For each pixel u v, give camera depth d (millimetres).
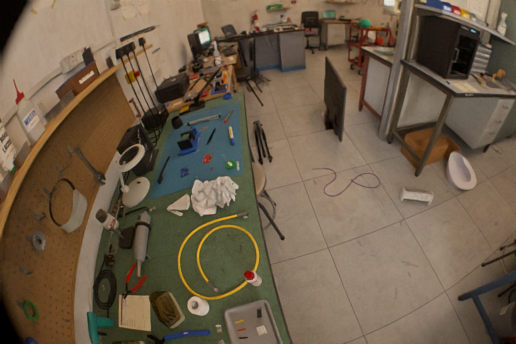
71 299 213
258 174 1027
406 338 861
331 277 1142
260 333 352
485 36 1308
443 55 1038
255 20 3638
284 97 2636
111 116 634
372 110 2089
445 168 1735
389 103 1674
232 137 794
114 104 655
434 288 1044
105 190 571
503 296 900
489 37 1308
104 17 417
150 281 408
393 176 1672
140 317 330
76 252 317
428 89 1679
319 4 3840
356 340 884
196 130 827
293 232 1348
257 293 424
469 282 1030
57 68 220
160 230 520
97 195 512
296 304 1032
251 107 2484
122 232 484
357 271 1162
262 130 2074
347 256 1230
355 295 1063
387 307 1001
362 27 2561
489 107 1351
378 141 1983
